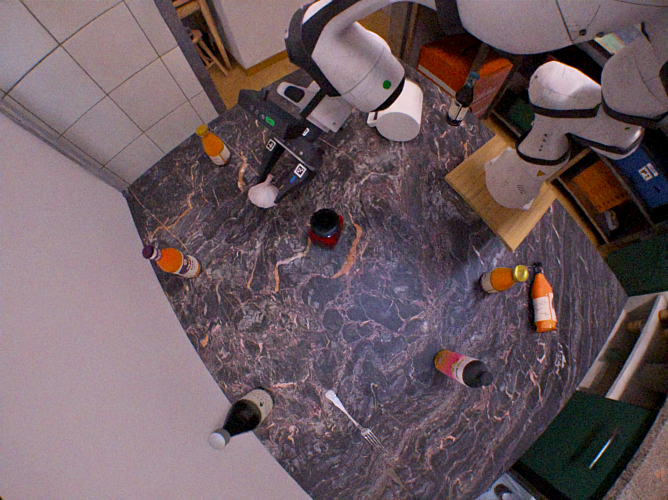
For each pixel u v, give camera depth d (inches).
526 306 23.27
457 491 18.19
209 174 27.84
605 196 49.93
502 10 5.44
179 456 11.61
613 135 11.56
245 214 26.34
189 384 17.96
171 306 23.66
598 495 14.22
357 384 21.71
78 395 8.54
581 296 23.29
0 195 9.01
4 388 5.22
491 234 25.47
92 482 6.13
